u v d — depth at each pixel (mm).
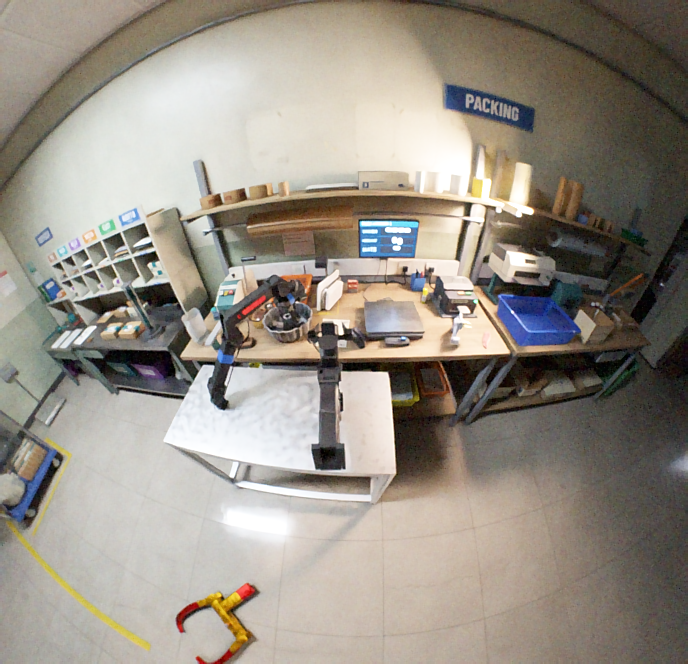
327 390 647
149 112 752
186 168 1051
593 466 1039
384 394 928
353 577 896
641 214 820
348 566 948
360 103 849
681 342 1112
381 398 914
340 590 839
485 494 1161
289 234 1375
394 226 1137
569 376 1554
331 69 720
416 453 1461
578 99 525
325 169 1109
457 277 1197
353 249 1443
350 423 839
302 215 1111
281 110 875
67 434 1426
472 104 760
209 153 1008
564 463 1152
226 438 798
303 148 1027
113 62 451
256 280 1583
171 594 692
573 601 443
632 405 1274
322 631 647
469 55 566
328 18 507
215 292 1694
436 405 1549
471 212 1159
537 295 1376
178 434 800
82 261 1153
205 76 679
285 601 782
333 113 893
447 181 1098
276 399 936
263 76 730
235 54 617
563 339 957
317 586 859
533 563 725
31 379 1499
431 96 779
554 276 1362
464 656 431
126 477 1252
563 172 878
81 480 1117
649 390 1309
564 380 1464
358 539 1069
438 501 1190
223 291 1235
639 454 911
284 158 1064
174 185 1114
